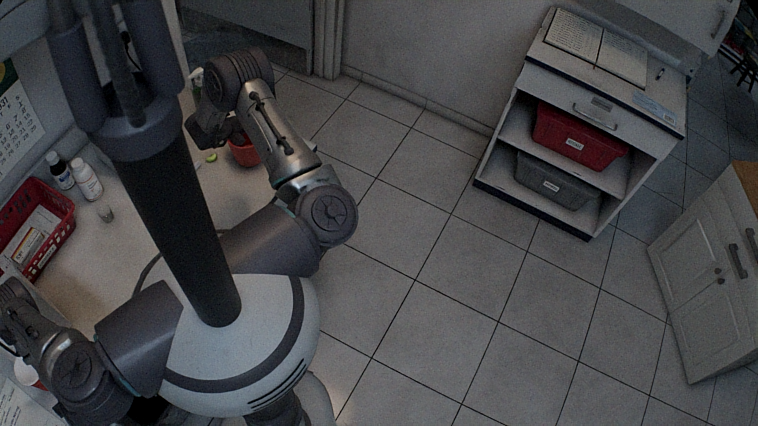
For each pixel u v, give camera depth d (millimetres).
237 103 650
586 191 2090
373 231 2235
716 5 1197
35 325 529
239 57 642
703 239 1901
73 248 1068
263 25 2569
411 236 2241
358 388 1852
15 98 925
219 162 1245
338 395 1829
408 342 1972
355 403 1819
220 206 1174
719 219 1790
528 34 2030
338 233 625
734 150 2908
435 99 2612
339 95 2680
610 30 1804
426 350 1961
